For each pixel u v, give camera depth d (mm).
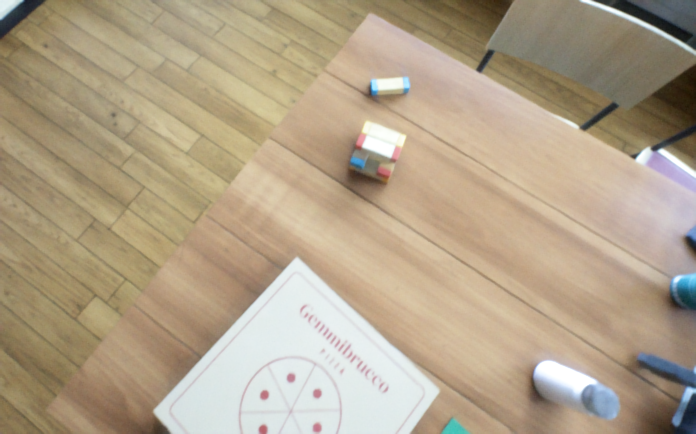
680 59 674
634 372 504
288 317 474
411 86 632
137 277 1239
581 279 540
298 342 465
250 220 552
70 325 1187
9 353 1157
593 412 395
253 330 468
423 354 502
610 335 518
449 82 637
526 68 1549
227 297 517
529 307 526
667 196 585
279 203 561
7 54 1489
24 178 1332
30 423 1102
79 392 475
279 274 529
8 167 1343
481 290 531
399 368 459
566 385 432
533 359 505
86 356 1161
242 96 1463
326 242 545
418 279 533
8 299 1205
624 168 598
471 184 580
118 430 464
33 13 1554
